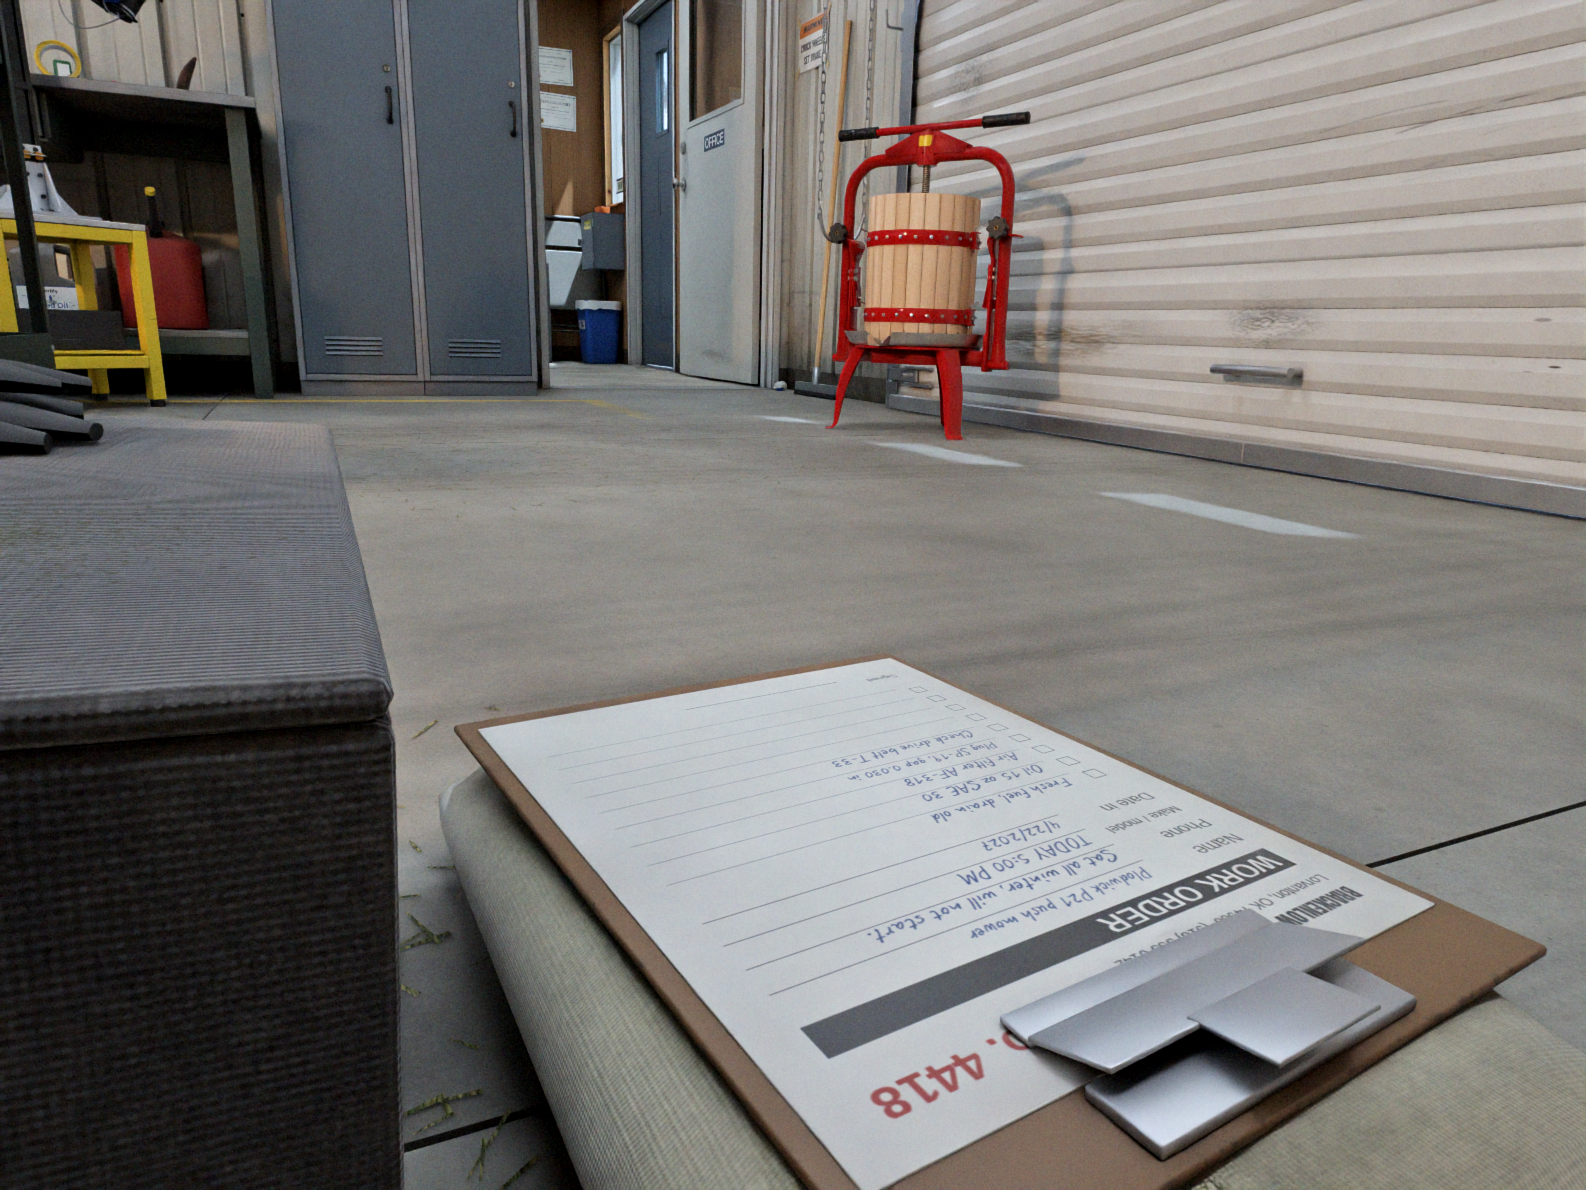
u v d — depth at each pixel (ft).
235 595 0.458
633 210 21.144
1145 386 8.113
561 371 18.104
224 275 11.555
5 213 7.938
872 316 8.546
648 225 20.829
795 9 13.588
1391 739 2.254
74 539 0.541
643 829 1.134
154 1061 0.365
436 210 11.006
